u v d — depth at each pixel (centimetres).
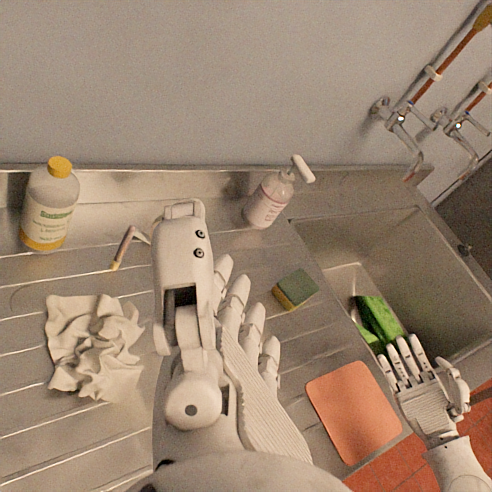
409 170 103.7
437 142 142.5
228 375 16.1
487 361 116.6
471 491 62.2
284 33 76.6
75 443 60.6
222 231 99.0
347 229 136.8
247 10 69.4
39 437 59.0
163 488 10.6
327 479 10.8
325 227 127.1
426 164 153.3
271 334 88.0
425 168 151.0
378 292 166.5
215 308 22.8
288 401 80.3
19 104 64.7
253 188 109.6
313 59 85.2
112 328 68.5
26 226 70.8
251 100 86.5
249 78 81.5
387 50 93.1
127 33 63.4
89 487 58.2
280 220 111.7
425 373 74.8
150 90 73.5
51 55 60.9
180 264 14.3
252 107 88.3
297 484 10.1
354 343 97.5
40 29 57.2
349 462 78.4
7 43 56.7
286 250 105.7
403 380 75.4
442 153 151.8
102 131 76.0
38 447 58.2
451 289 145.7
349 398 87.1
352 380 90.2
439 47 100.6
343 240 143.5
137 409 67.3
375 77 98.9
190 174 93.4
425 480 198.0
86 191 83.3
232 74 78.8
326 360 90.7
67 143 74.7
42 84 63.8
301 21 76.2
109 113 73.5
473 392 250.2
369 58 92.6
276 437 16.3
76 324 69.0
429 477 200.0
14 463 55.9
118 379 67.8
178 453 13.1
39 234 71.1
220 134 90.5
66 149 75.6
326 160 119.2
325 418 81.6
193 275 14.1
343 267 165.8
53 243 73.9
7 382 61.2
